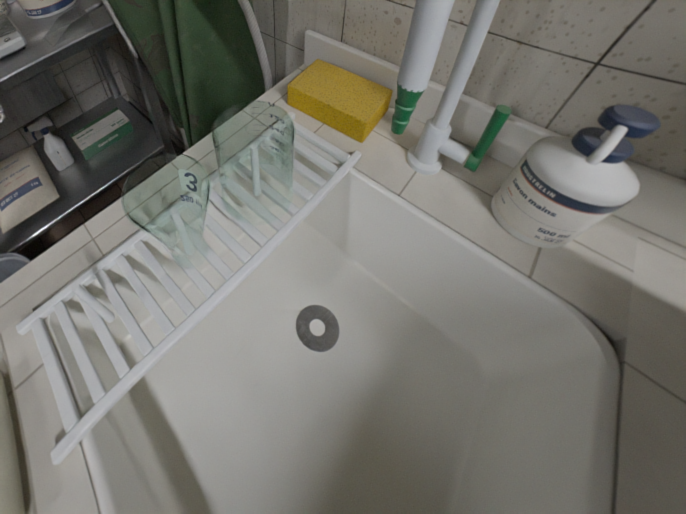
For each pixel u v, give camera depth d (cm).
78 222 144.2
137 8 89.9
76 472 25.9
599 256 33.1
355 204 48.3
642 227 34.6
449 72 44.7
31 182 123.3
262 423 41.3
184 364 47.5
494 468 32.2
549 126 37.7
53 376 29.9
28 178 125.0
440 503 35.4
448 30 42.1
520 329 35.2
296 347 47.5
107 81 163.2
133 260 43.4
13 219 115.1
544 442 28.2
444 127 39.6
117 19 91.8
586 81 33.1
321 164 46.0
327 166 45.5
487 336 39.8
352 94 51.0
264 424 41.2
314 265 56.8
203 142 53.4
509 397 35.8
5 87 84.4
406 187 42.5
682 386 26.3
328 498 36.2
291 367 45.6
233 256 60.1
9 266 96.4
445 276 40.4
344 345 46.8
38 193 120.7
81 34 95.2
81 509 24.5
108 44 165.7
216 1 72.3
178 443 40.8
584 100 34.0
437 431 39.0
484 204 38.9
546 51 34.5
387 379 43.1
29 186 122.0
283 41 69.0
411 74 19.3
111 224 44.0
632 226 35.0
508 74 38.7
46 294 37.3
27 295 37.4
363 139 48.6
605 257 33.0
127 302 46.9
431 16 16.8
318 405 42.0
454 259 37.9
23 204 117.5
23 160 132.7
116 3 88.2
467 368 42.9
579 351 29.6
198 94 85.2
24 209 117.1
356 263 55.8
